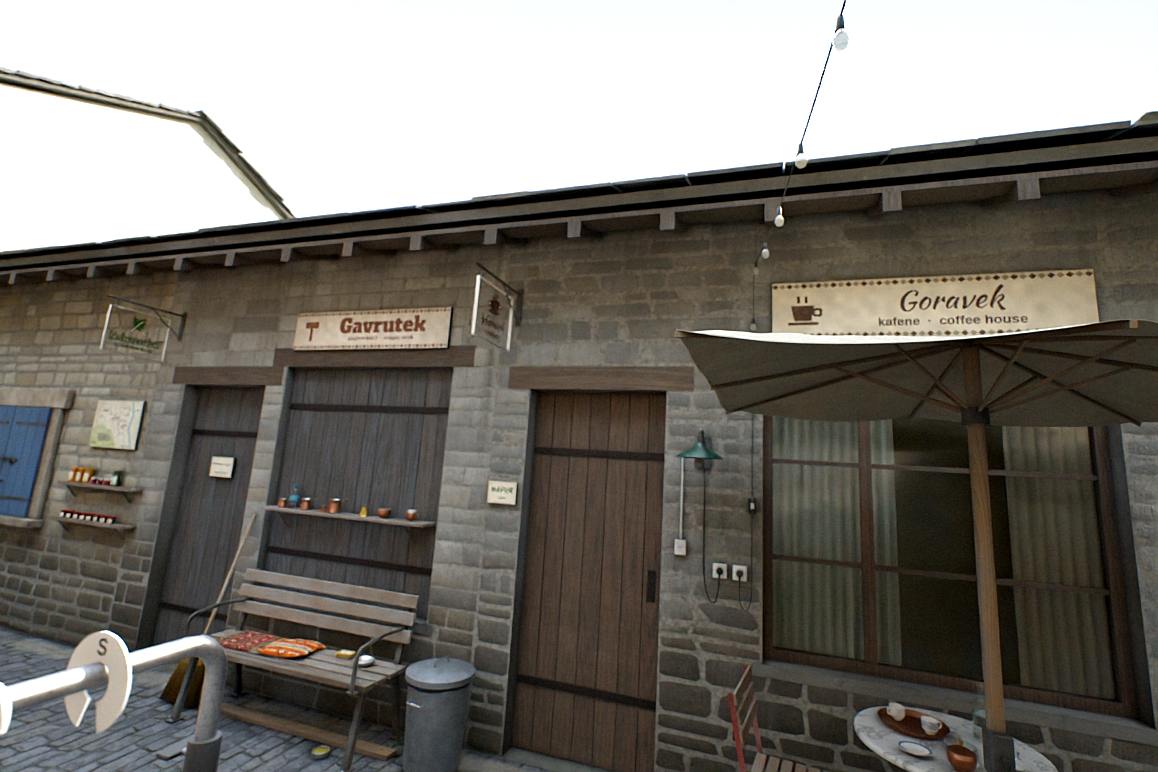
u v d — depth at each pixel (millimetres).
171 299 4902
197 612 3524
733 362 1676
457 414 3734
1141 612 2431
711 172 2928
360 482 3973
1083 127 2408
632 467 3412
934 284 2917
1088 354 1791
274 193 11469
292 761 3036
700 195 3016
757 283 3247
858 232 3116
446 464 3691
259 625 3932
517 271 3794
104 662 528
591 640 3295
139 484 4591
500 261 3855
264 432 4257
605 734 3171
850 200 2783
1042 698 2562
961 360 2092
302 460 4180
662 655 3027
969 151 2769
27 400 5199
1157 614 2407
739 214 3006
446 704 2988
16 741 3059
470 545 3521
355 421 4088
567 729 3244
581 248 3669
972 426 1861
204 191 10193
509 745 3307
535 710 3324
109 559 4542
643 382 3353
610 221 3190
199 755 612
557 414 3641
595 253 3628
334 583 3682
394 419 3979
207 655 623
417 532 3746
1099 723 2399
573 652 3317
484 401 3685
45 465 4949
